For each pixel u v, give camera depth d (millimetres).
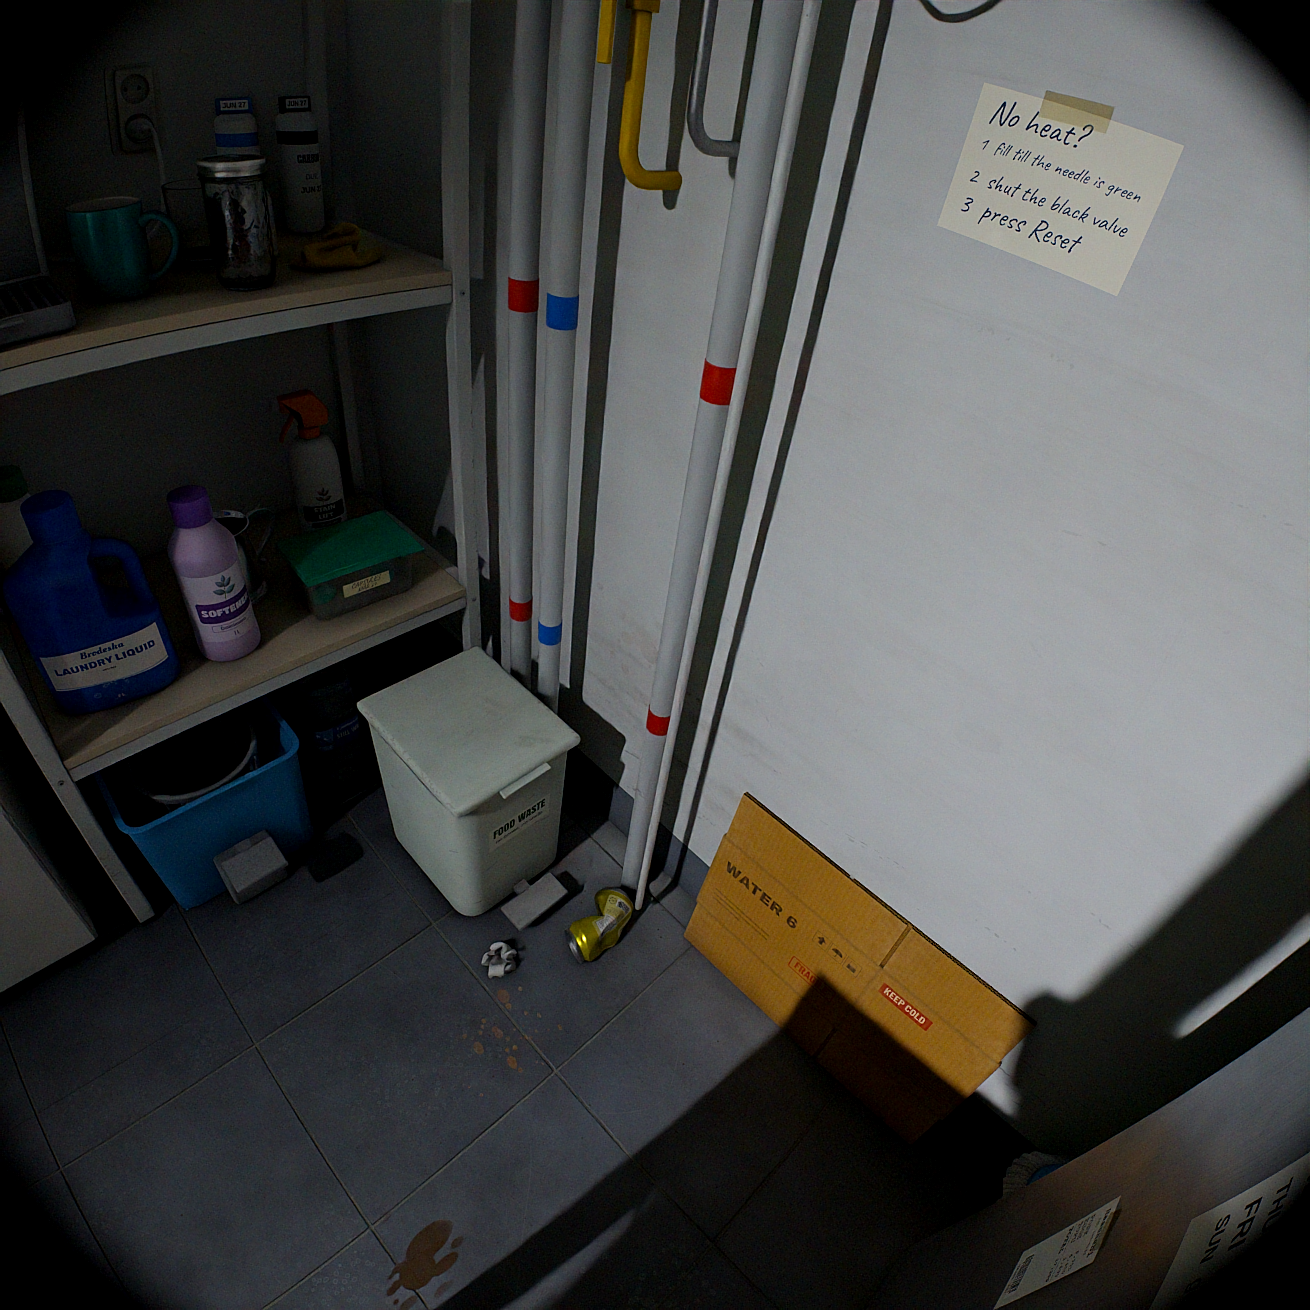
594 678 1178
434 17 834
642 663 1067
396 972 1074
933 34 489
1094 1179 499
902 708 767
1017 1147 901
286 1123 891
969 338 572
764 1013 1096
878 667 769
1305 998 561
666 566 944
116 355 671
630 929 1177
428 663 1590
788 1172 927
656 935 1175
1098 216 470
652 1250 840
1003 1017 817
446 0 709
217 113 851
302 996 1024
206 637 976
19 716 770
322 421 1144
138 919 1047
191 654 1010
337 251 847
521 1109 952
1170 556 528
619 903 1140
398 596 1166
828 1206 898
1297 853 532
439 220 991
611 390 887
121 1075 893
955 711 722
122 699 916
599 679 1168
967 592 663
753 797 1004
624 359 851
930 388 612
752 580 847
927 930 869
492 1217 847
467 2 715
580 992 1088
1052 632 620
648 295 787
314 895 1149
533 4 630
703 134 591
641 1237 850
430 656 1607
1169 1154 419
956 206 534
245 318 746
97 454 1044
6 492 852
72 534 787
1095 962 713
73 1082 870
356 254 877
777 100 519
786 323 684
